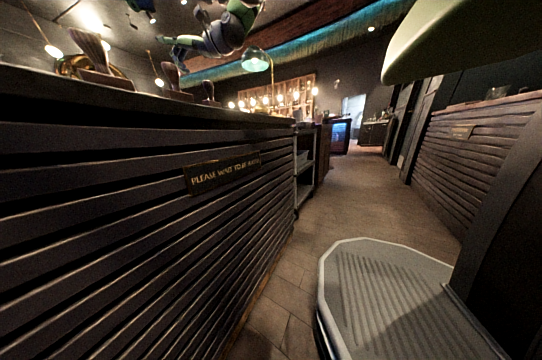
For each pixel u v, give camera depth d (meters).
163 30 4.749
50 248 0.232
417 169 1.903
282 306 0.756
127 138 0.270
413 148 2.064
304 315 0.723
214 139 0.410
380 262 0.674
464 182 1.160
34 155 0.224
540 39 0.379
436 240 1.160
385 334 0.470
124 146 0.268
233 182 0.492
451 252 1.067
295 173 1.183
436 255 1.039
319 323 0.555
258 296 0.776
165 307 0.383
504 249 0.434
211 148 0.425
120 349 0.316
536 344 0.400
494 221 0.452
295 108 7.500
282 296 0.794
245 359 0.620
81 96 0.226
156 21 4.439
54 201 0.238
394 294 0.562
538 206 0.384
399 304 0.536
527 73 1.567
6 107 0.211
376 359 0.429
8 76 0.195
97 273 0.268
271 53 4.774
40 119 0.225
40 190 0.219
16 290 0.233
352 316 0.499
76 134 0.233
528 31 0.328
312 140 1.767
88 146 0.241
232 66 5.477
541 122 0.394
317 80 6.742
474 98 1.697
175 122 0.342
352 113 9.492
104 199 0.259
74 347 0.270
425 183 1.690
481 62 0.458
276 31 4.429
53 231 0.231
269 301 0.777
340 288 0.571
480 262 0.483
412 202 1.674
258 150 0.596
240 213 0.554
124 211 0.292
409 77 0.485
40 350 0.247
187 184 0.357
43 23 4.895
